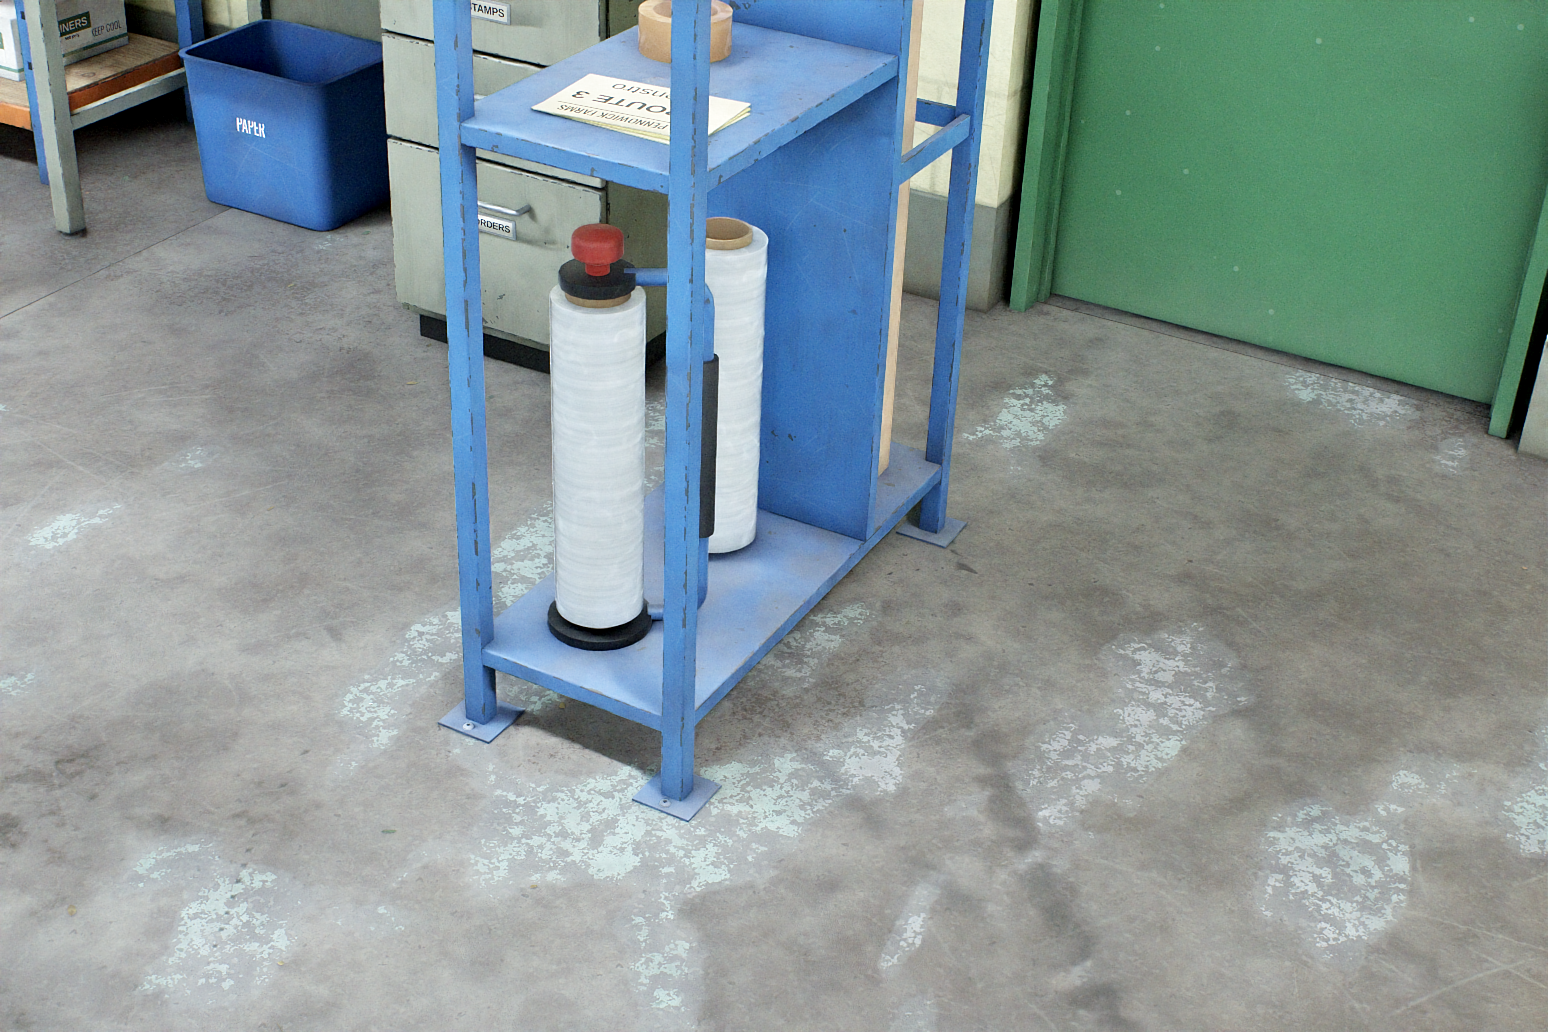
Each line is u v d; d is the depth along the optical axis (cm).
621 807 245.8
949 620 283.3
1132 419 336.4
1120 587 292.2
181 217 392.7
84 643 270.3
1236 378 350.8
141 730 254.8
